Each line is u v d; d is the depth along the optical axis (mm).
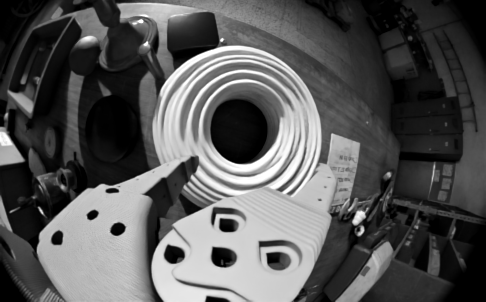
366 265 177
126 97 151
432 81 834
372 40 1861
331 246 241
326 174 61
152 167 160
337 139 226
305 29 1284
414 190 1191
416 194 1108
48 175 82
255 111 191
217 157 128
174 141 114
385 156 299
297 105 141
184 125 117
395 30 1323
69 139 122
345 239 256
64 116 117
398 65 1554
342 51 1443
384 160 298
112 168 145
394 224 571
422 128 1074
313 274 235
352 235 265
